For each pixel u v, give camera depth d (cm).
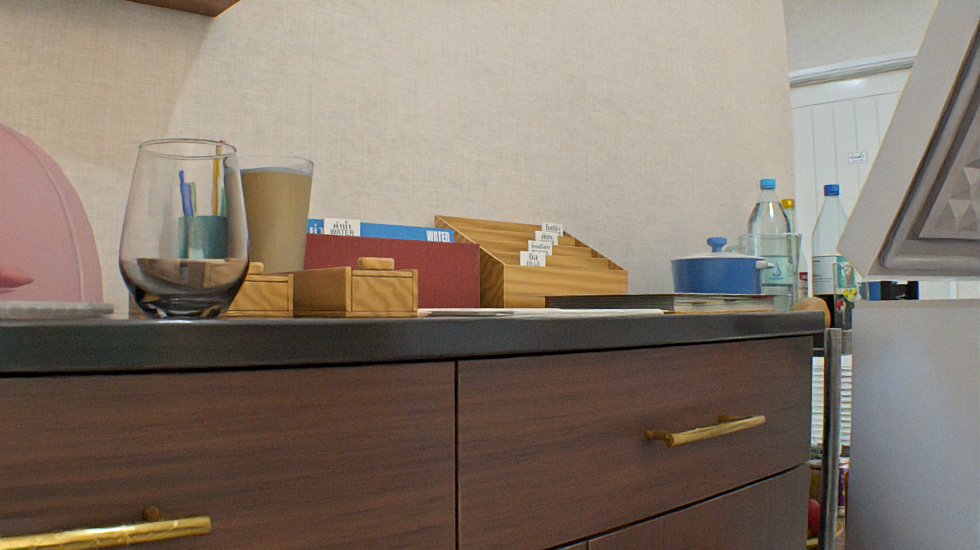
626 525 73.3
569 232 134.3
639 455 73.8
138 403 43.7
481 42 122.8
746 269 129.7
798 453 95.9
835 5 380.4
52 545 35.9
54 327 39.7
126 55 86.2
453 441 59.1
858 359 85.3
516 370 63.6
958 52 70.7
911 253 85.7
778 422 92.3
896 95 365.6
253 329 47.6
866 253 84.5
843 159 387.1
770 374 91.1
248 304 58.7
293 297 64.8
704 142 163.6
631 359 73.4
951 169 77.8
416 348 55.7
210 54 93.3
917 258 85.1
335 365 53.7
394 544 55.1
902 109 78.7
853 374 86.0
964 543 68.5
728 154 169.9
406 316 62.1
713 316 80.8
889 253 83.2
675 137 156.4
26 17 78.3
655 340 73.9
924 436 75.0
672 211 154.5
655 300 87.2
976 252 88.8
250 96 96.8
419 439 57.0
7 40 77.0
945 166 78.5
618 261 142.7
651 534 74.9
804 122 403.6
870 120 376.1
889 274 86.7
